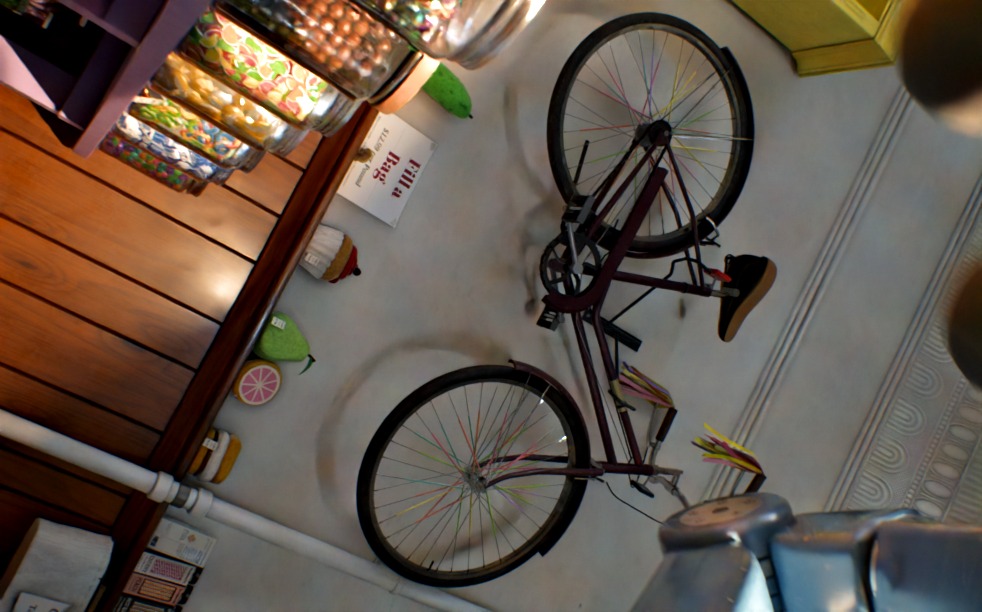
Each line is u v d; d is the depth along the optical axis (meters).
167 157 2.112
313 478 2.838
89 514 2.576
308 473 2.831
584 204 2.572
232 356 2.617
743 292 3.035
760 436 3.495
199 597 2.744
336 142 2.689
